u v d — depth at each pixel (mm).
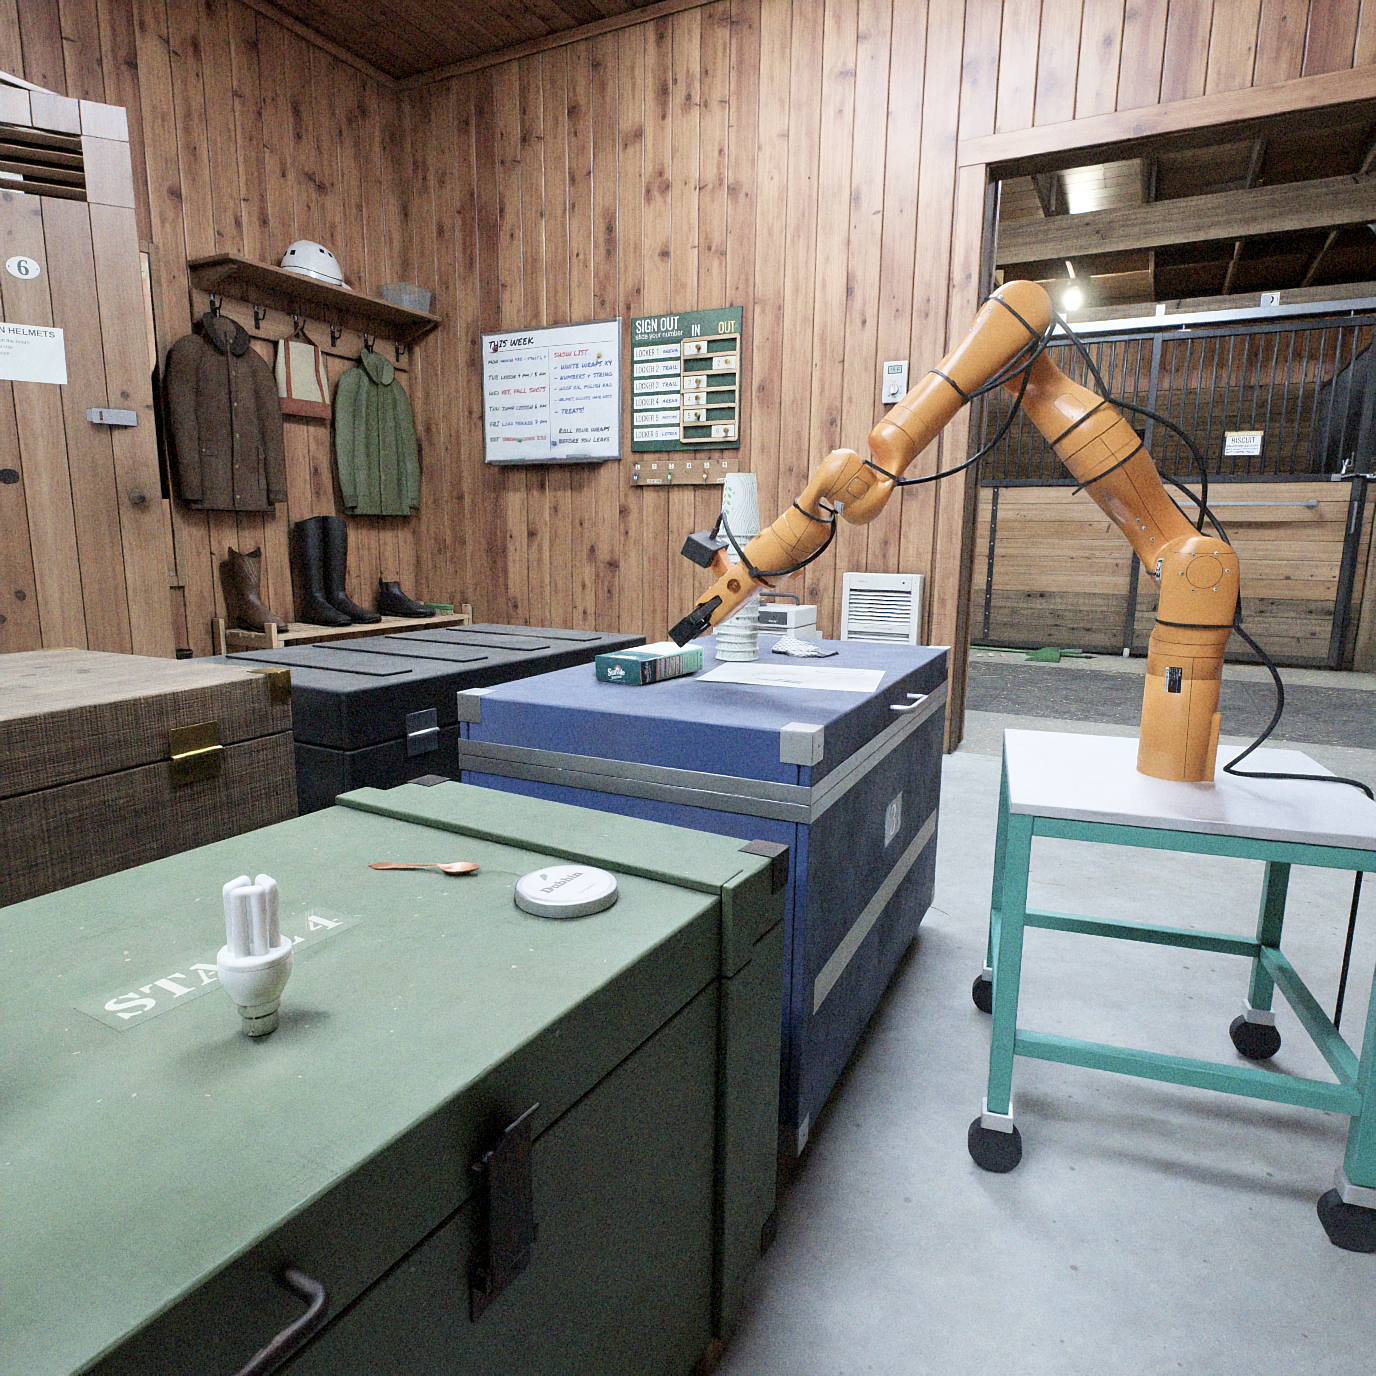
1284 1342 955
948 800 2894
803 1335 956
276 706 1278
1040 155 3047
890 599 3437
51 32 2951
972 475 3374
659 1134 760
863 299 3391
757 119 3475
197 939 722
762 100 3454
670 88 3618
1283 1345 951
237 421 3556
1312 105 2681
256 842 945
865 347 3414
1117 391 9350
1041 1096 1369
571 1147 643
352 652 1822
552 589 4260
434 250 4281
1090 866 2329
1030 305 1170
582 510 4116
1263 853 1037
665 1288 799
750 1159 944
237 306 3598
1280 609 5914
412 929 744
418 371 4438
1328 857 1016
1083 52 2946
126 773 1084
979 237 3158
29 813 987
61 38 2984
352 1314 475
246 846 933
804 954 1095
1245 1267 1052
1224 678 5494
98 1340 366
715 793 1112
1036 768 1275
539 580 4287
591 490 4077
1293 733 3957
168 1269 401
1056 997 1664
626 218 3793
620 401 3922
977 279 3181
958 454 3300
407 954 700
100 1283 393
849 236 3381
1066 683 5236
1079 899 2116
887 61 3226
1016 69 3041
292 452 3913
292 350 3807
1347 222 5507
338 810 1056
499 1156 552
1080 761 1318
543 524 4227
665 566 3959
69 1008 616
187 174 3393
